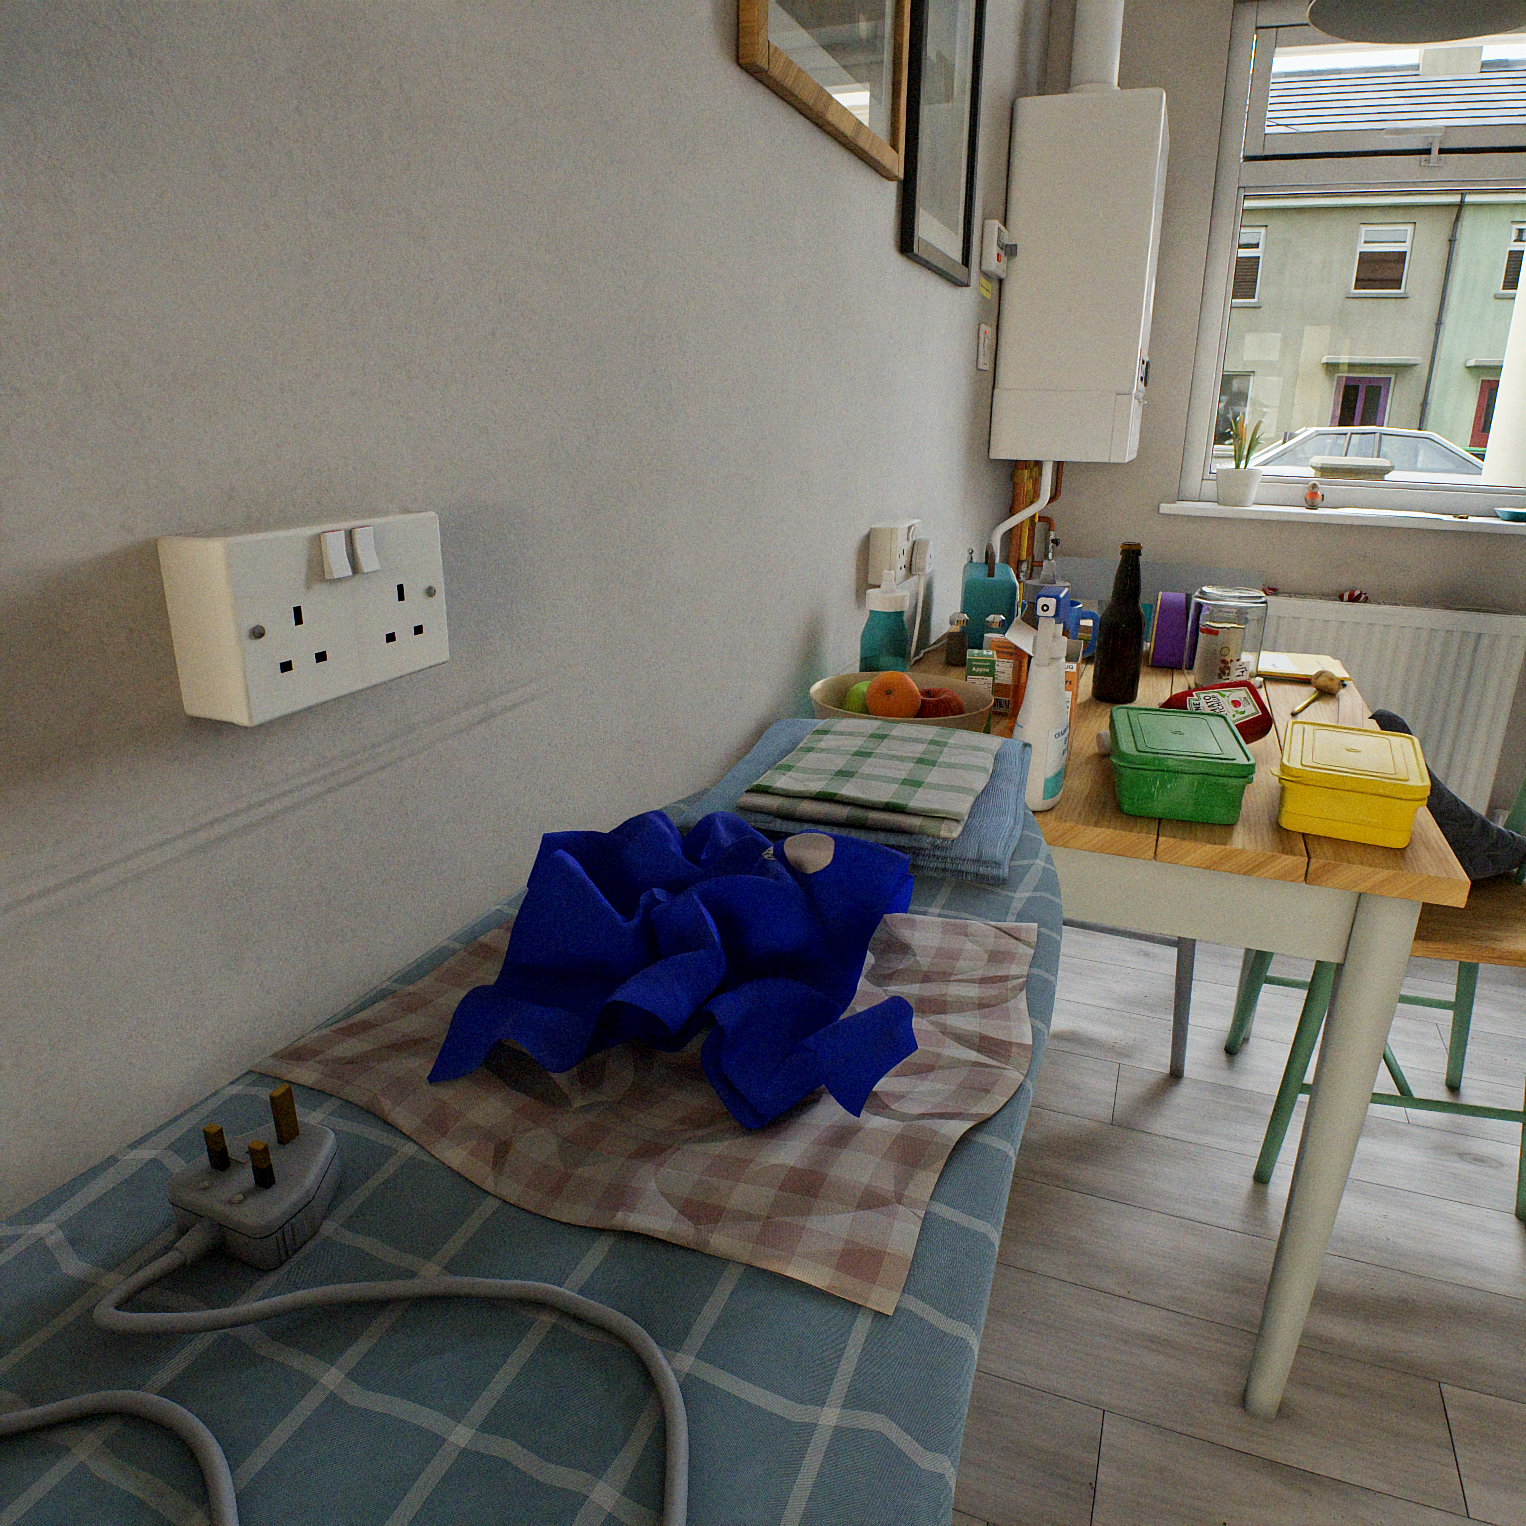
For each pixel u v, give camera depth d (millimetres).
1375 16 1235
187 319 450
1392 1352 1303
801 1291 350
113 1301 321
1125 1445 1186
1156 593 2062
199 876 497
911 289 1536
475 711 687
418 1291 339
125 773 453
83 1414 294
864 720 904
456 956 564
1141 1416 1223
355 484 559
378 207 545
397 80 543
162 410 445
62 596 415
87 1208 379
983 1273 362
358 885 603
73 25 383
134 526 441
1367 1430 1197
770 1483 284
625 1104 445
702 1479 285
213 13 437
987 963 563
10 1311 332
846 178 1213
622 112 751
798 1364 322
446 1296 345
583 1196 391
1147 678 1651
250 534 452
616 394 799
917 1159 411
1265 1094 1828
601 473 794
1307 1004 1529
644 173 792
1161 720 1170
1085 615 1683
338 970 596
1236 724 1240
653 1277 355
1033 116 2037
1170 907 1086
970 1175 406
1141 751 1063
